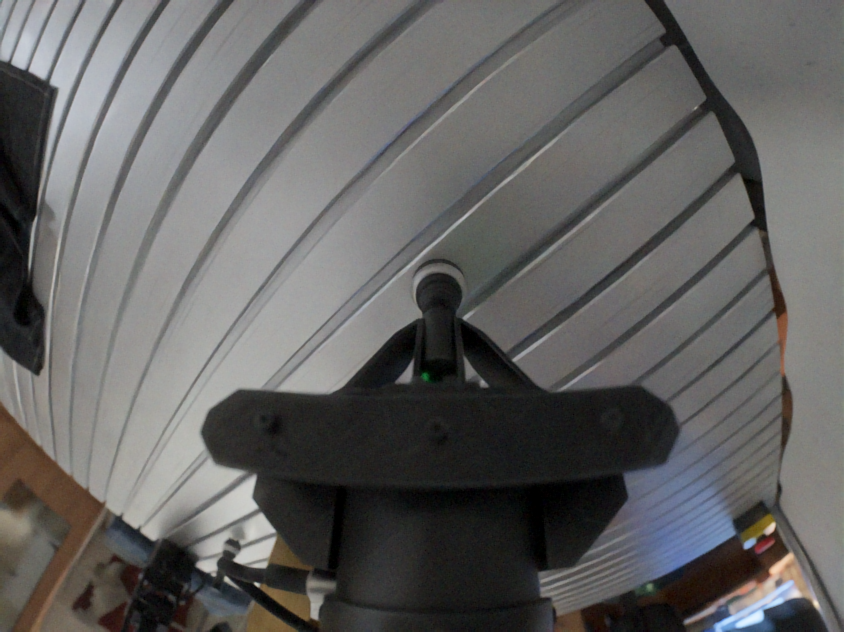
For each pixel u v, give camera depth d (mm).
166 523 424
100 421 301
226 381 245
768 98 97
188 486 338
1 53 96
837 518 158
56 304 223
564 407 68
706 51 111
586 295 208
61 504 1023
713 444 266
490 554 63
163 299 213
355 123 159
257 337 223
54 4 94
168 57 135
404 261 206
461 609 53
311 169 171
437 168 169
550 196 172
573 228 180
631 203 169
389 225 184
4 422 941
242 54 139
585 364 230
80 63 125
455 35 135
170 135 159
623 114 146
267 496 86
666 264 184
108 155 161
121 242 192
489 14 128
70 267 203
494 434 66
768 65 79
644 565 426
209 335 225
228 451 65
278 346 225
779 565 766
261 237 189
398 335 128
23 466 934
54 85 128
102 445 330
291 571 81
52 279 209
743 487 319
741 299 191
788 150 111
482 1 125
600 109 147
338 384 238
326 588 77
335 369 231
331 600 61
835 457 165
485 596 56
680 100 136
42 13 93
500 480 59
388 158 178
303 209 181
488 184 182
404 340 133
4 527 649
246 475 326
